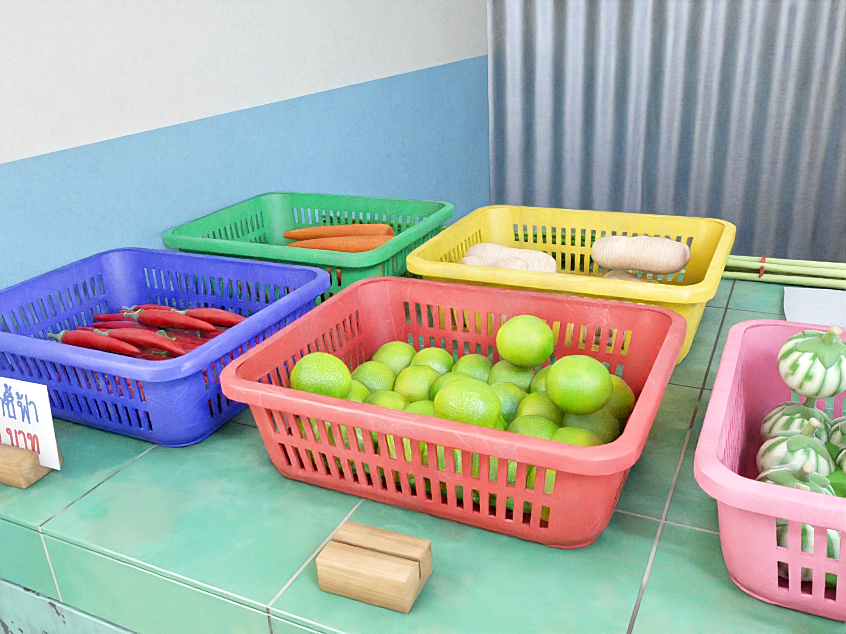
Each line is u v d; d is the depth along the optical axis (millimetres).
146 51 928
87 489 580
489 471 475
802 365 508
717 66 1679
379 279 716
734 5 1615
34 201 817
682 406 645
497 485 475
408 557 454
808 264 891
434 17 1610
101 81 875
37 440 587
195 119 1017
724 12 1635
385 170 1503
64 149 842
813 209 1701
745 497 389
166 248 999
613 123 1823
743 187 1748
